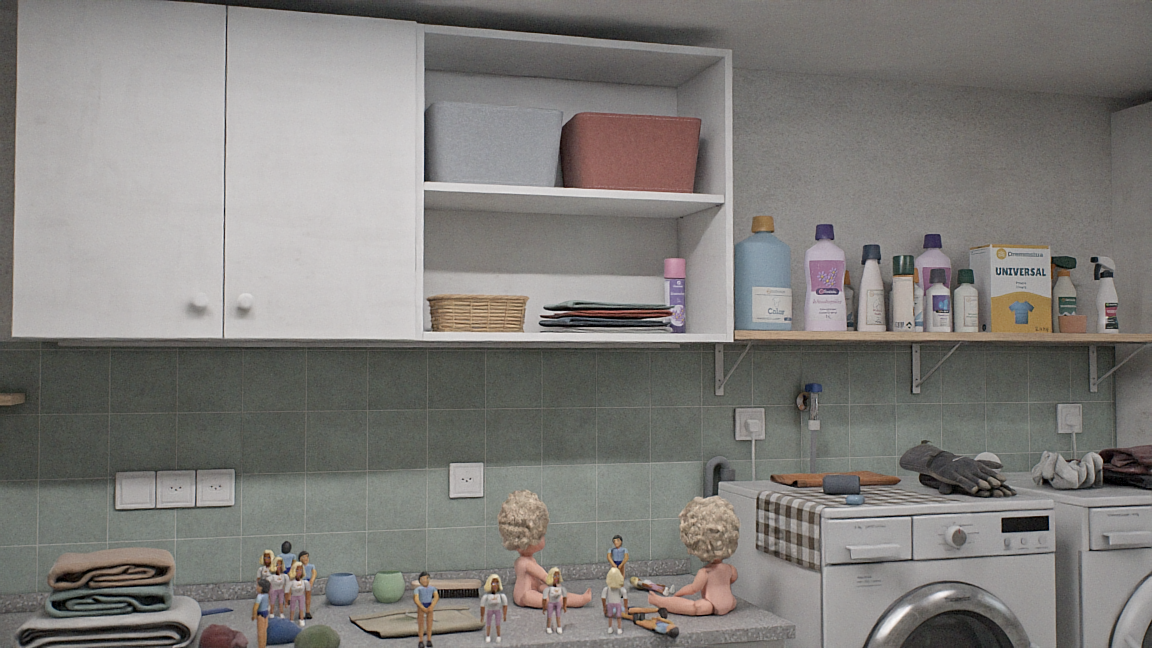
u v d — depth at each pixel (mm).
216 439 2710
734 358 3096
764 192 3148
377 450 2817
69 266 2315
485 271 2909
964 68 3144
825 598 2457
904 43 2896
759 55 3010
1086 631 2643
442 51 2719
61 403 2617
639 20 2700
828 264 2965
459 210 2895
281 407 2755
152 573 2264
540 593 2609
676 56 2764
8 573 2574
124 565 2255
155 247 2363
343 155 2479
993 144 3364
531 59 2791
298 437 2764
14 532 2580
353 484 2797
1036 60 3061
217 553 2702
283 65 2449
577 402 2966
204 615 2539
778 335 2848
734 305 3111
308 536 2763
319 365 2784
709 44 2905
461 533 2869
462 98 2907
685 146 2756
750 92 3147
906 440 3238
